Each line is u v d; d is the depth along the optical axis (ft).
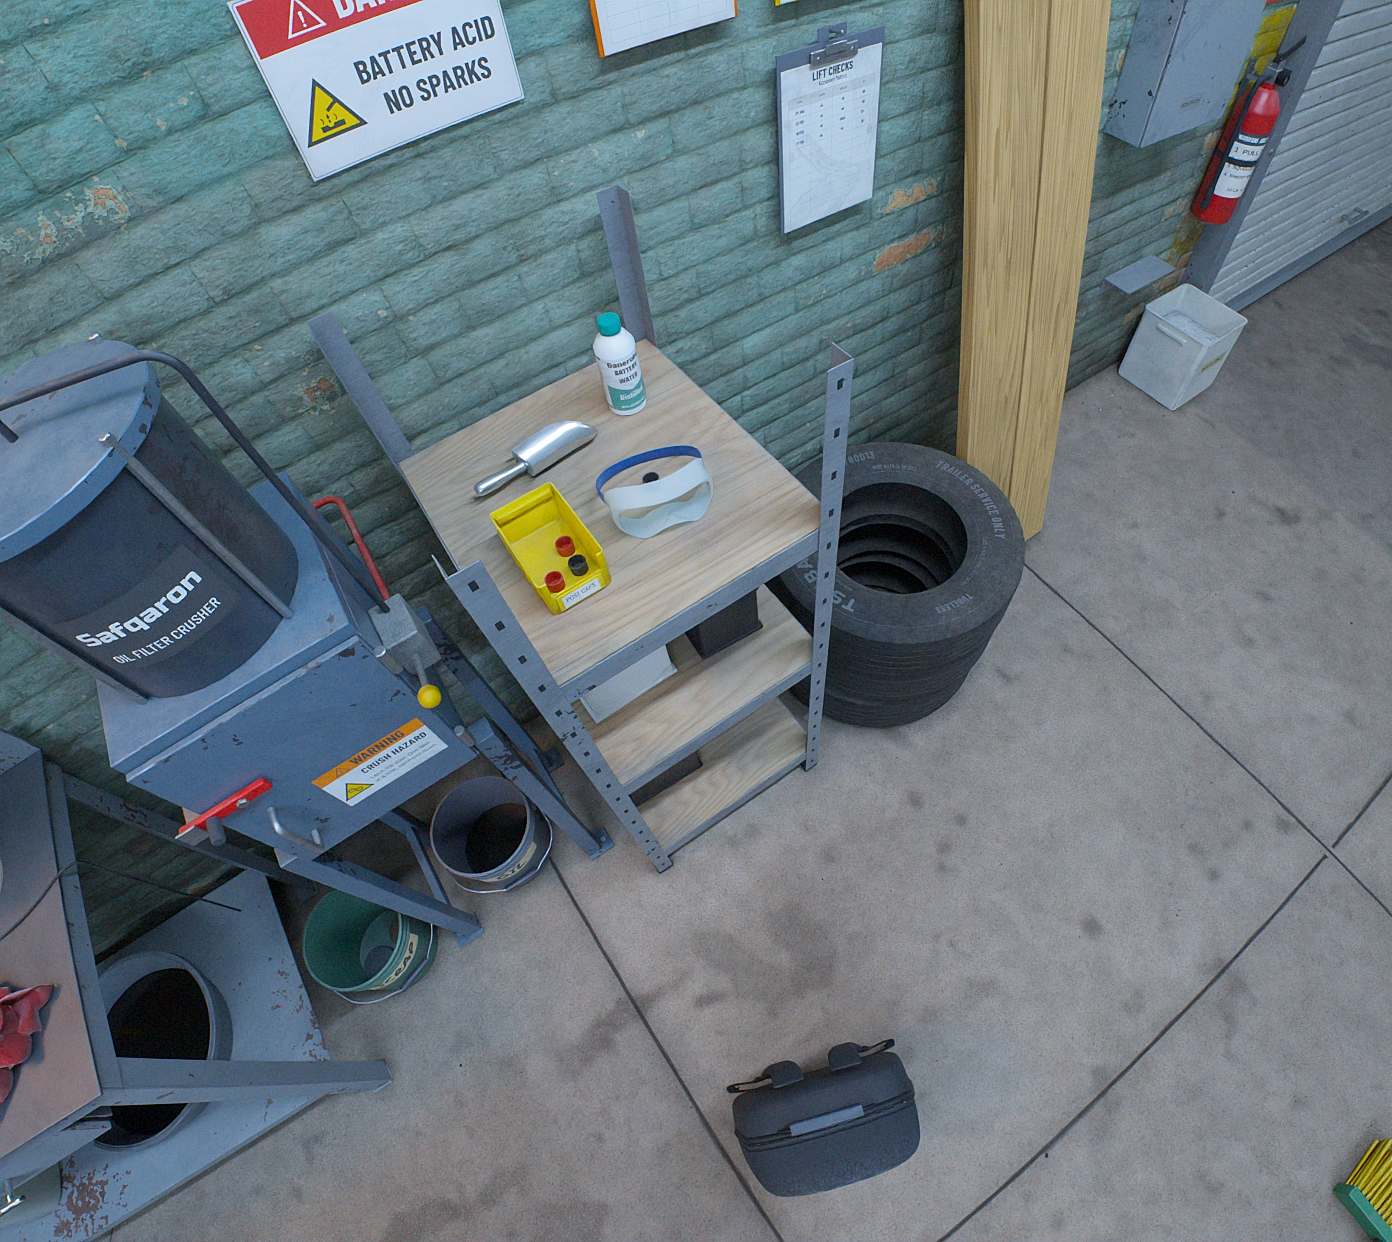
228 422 2.113
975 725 6.337
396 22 2.412
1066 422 8.143
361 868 4.155
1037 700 6.415
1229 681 6.365
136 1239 4.570
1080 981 5.214
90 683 3.606
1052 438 6.420
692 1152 4.827
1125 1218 4.386
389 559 4.339
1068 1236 4.370
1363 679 6.261
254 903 5.197
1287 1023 4.899
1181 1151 4.558
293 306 2.985
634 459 3.582
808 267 4.623
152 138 2.232
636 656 3.192
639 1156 4.831
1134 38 4.601
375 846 6.121
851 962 5.421
